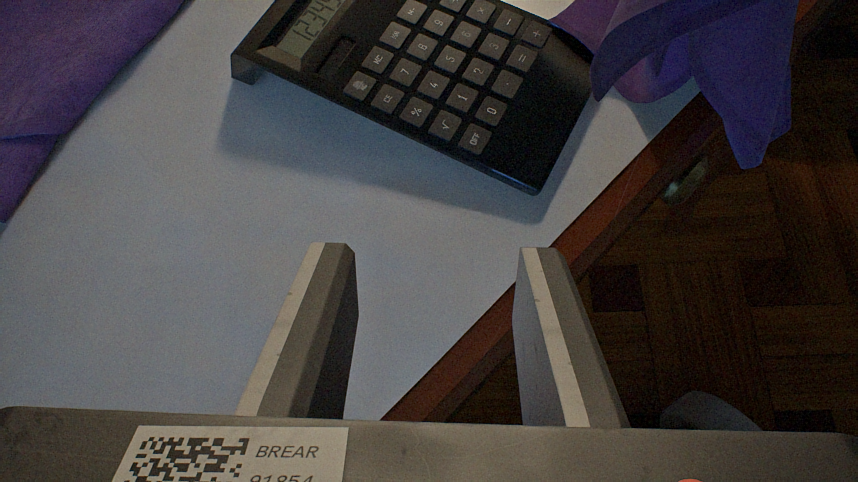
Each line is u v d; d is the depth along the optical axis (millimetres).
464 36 274
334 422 62
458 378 224
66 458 58
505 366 900
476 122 258
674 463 58
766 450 59
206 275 253
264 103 289
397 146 270
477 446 60
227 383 232
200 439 60
